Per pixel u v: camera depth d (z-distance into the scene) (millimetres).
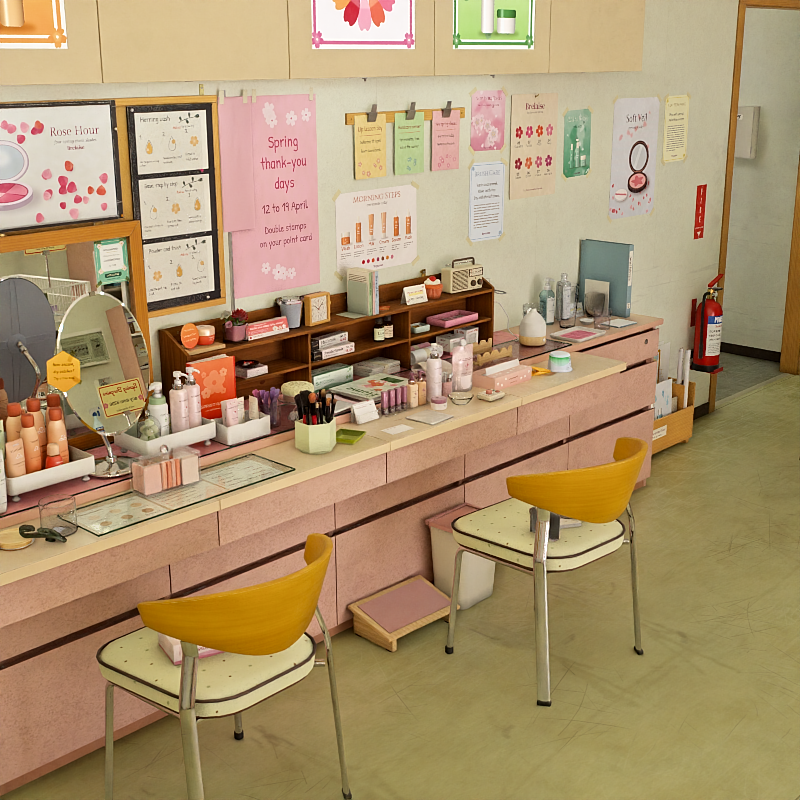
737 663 3592
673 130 5308
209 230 3482
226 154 3482
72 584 2706
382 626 3672
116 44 2932
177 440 3164
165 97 3285
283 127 3638
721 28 5444
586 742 3183
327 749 3156
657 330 4854
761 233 7005
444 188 4246
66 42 2838
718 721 3280
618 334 4610
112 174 3203
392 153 4015
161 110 3282
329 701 3391
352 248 3961
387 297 4108
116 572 2792
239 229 3574
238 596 2467
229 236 3559
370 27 3558
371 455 3340
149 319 3412
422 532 3971
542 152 4619
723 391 6491
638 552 4396
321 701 3391
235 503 2994
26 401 2956
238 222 3565
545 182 4672
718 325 5672
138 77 2997
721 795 2952
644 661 3606
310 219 3795
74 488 2962
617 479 3242
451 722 3281
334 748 3160
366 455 3325
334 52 3465
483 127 4336
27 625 2894
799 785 2991
